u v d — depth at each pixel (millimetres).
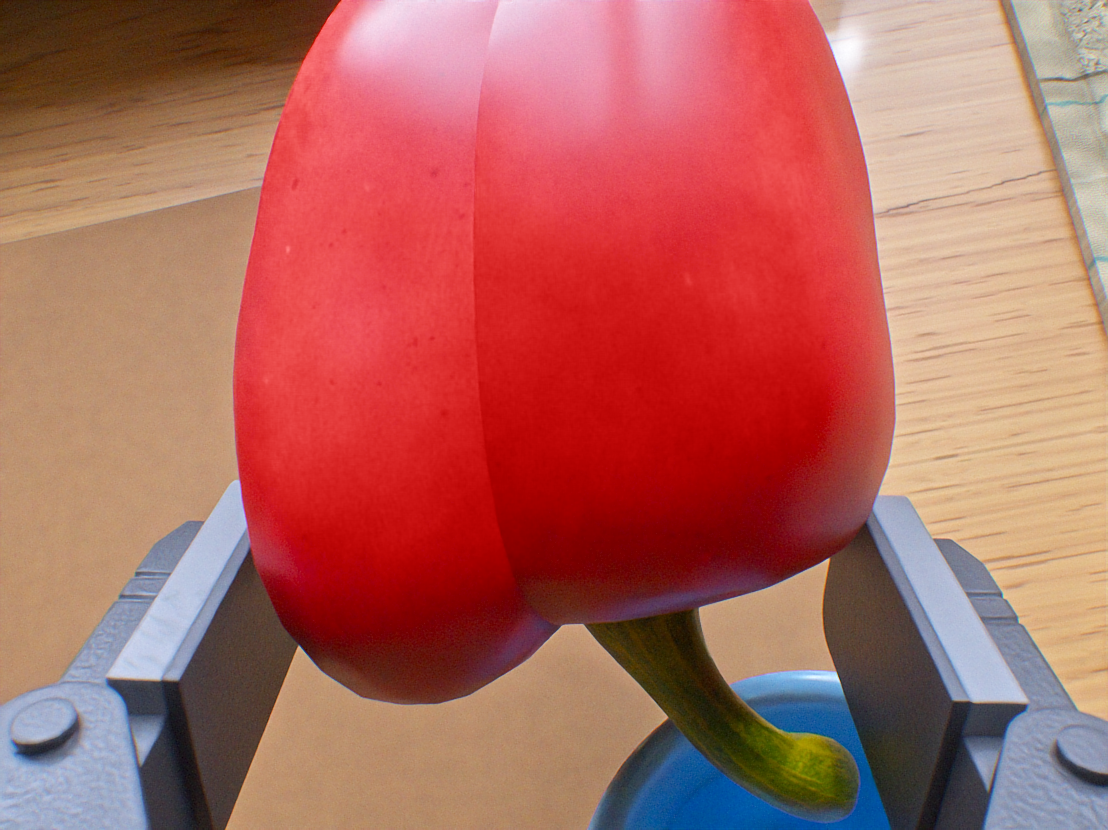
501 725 179
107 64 264
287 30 261
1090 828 66
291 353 85
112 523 205
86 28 271
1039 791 69
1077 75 218
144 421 215
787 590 182
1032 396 193
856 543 107
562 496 79
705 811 157
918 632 88
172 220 238
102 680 86
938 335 201
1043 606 176
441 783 176
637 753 127
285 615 89
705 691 104
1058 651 172
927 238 210
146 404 217
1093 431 188
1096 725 75
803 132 83
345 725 182
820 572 183
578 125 78
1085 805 68
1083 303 199
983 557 181
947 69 228
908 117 224
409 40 86
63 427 217
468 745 178
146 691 81
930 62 230
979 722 80
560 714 178
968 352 198
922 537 102
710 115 78
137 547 202
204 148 247
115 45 267
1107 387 191
